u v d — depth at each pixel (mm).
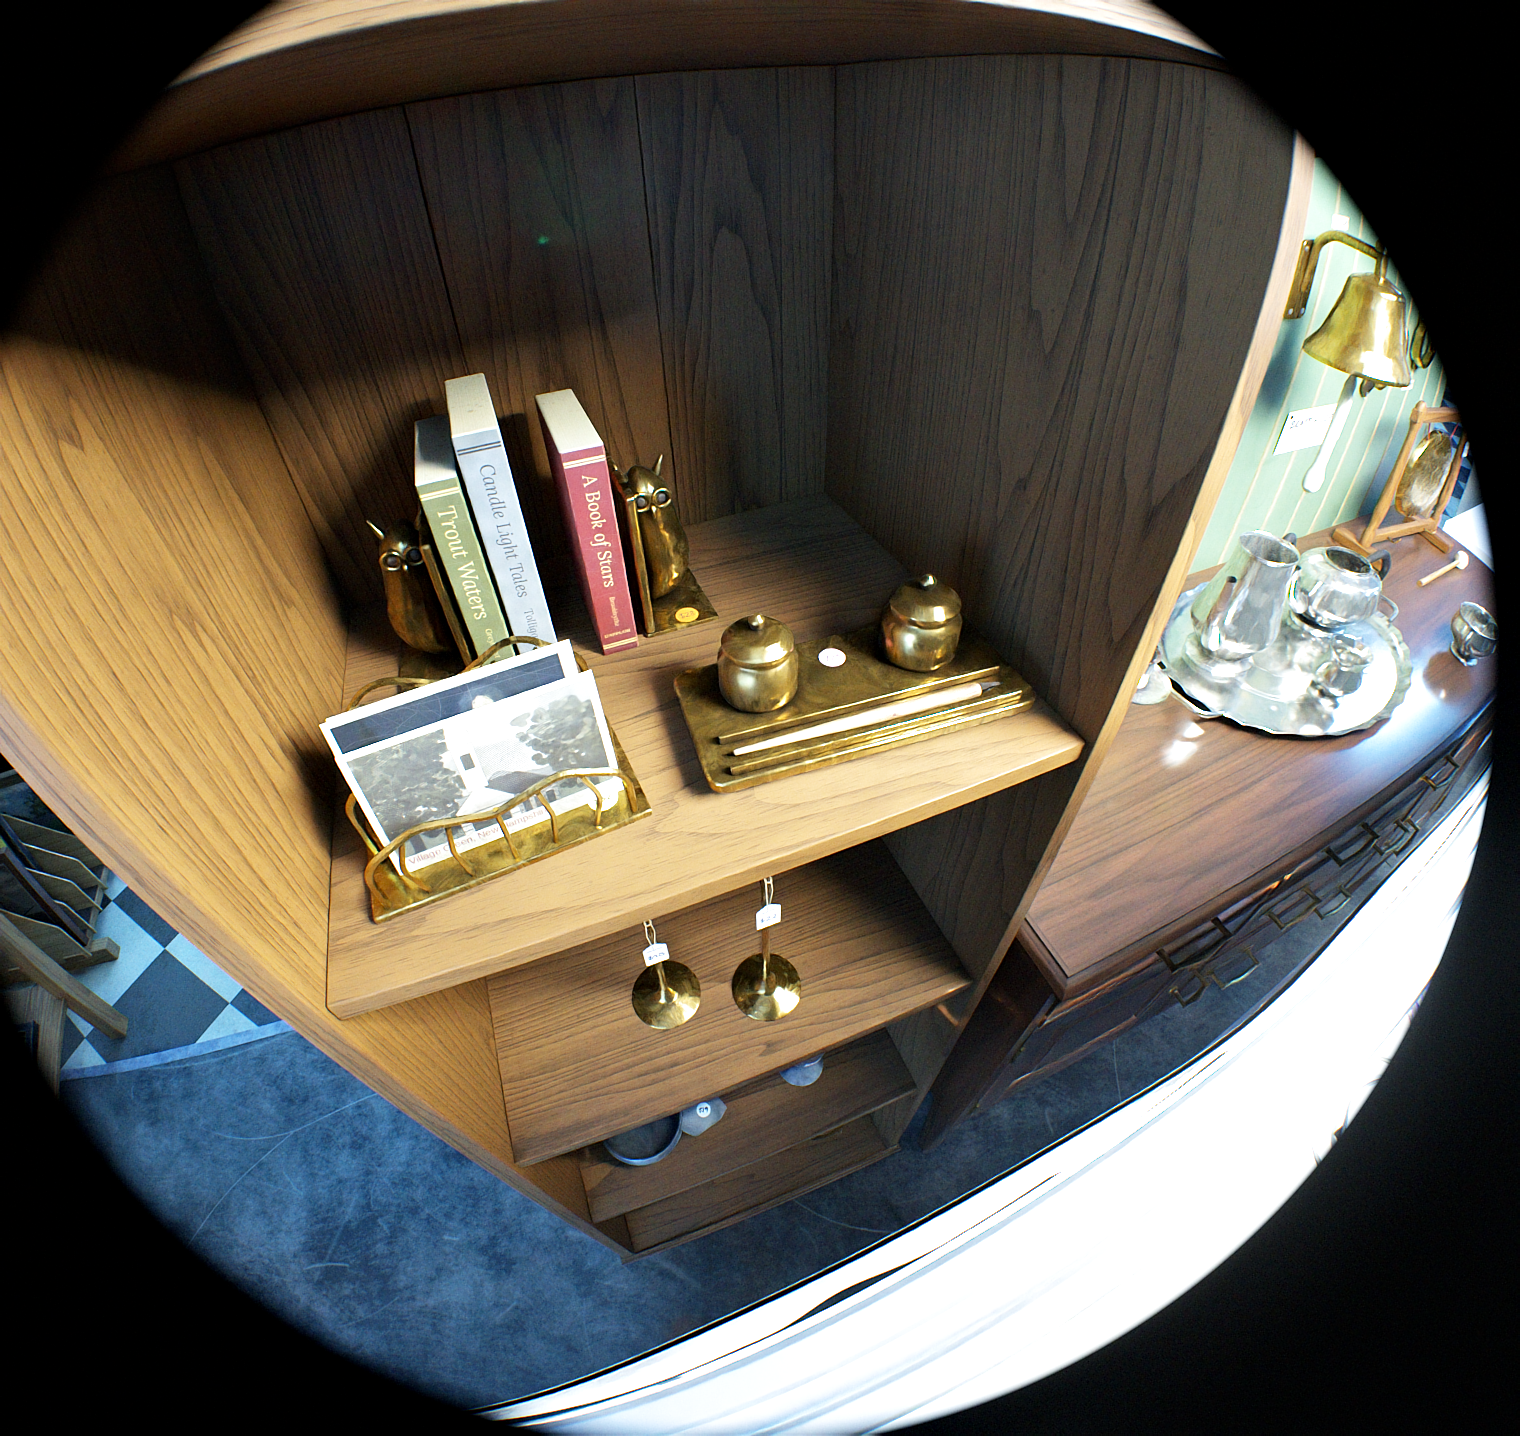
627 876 387
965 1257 97
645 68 392
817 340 610
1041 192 344
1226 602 790
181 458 339
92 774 212
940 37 257
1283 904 929
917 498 554
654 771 444
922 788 420
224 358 431
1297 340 837
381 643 567
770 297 572
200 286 407
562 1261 1126
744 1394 85
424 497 410
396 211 443
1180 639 953
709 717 450
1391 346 663
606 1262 1123
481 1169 1250
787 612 562
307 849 378
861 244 522
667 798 427
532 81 393
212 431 388
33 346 214
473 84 345
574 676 376
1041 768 437
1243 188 240
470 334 511
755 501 693
